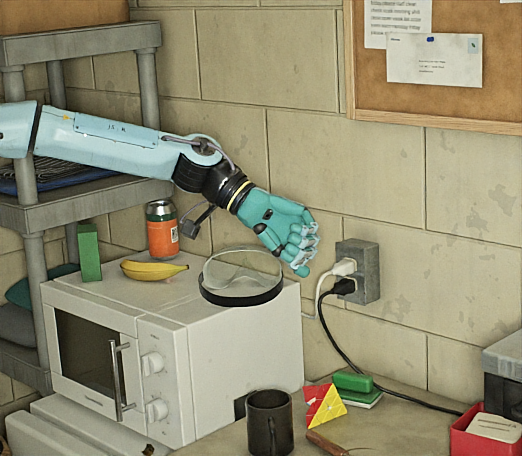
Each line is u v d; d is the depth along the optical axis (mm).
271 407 1707
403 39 1706
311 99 1927
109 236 2557
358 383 1835
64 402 2057
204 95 2155
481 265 1726
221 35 2071
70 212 2100
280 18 1936
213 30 2085
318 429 1750
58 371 2042
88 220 2612
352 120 1863
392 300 1897
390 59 1736
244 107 2071
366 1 1752
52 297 1988
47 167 2263
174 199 2320
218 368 1800
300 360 1962
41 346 2124
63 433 1929
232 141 2124
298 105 1956
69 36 2029
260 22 1979
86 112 2500
